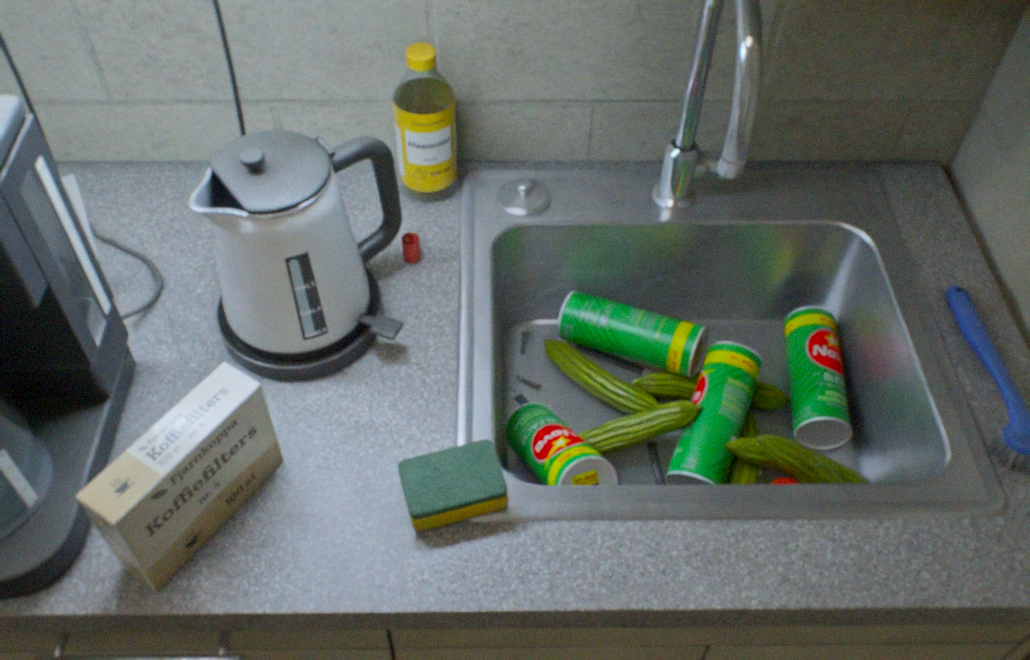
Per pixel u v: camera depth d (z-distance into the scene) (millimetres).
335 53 1130
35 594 865
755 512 920
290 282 936
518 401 1194
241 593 867
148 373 1026
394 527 911
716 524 916
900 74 1162
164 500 811
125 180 1224
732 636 1011
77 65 1139
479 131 1221
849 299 1218
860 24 1108
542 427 1075
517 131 1222
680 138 1132
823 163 1258
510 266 1218
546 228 1185
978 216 1202
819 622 886
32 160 789
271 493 933
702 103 1192
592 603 864
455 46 1125
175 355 1042
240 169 904
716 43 1126
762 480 1144
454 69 1149
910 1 1086
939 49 1135
